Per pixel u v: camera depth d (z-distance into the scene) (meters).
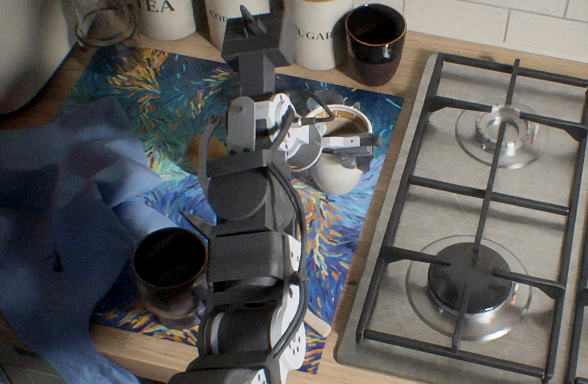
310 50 1.271
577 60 1.327
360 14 1.248
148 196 1.156
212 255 0.858
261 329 0.823
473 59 1.281
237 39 0.924
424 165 1.193
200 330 0.841
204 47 1.323
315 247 1.117
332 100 1.255
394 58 1.232
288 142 0.919
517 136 1.219
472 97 1.269
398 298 1.071
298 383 1.009
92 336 1.037
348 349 1.029
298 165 0.986
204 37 1.335
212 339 0.835
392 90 1.281
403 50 1.330
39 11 1.193
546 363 1.006
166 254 1.046
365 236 1.130
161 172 1.180
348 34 1.213
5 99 1.196
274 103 0.894
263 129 0.891
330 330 1.043
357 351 1.028
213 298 0.863
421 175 1.183
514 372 1.003
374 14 1.256
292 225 0.907
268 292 0.848
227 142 0.884
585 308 1.070
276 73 1.256
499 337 1.044
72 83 1.273
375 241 1.119
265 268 0.835
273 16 0.919
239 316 0.841
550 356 1.005
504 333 1.047
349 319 1.052
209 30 1.314
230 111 0.894
